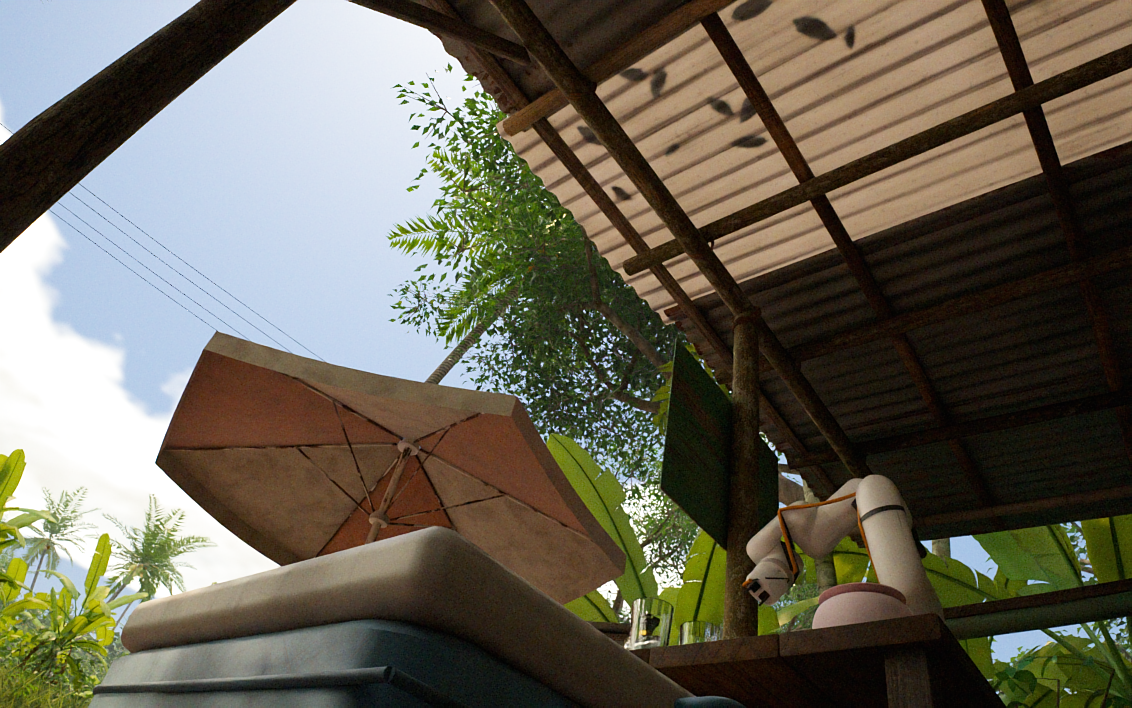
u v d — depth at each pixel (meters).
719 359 2.660
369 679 0.285
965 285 2.111
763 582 1.344
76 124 0.707
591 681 0.379
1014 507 2.768
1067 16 1.464
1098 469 2.565
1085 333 2.127
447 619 0.327
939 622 0.725
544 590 3.369
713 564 4.326
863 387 2.589
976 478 2.763
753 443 1.879
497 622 0.340
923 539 3.246
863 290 2.193
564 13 1.802
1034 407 2.419
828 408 2.731
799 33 1.685
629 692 0.399
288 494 3.372
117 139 0.761
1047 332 2.155
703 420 1.868
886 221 2.011
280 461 3.239
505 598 0.347
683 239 2.067
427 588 0.318
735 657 0.853
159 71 0.808
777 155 1.952
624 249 2.371
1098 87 1.563
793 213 2.074
